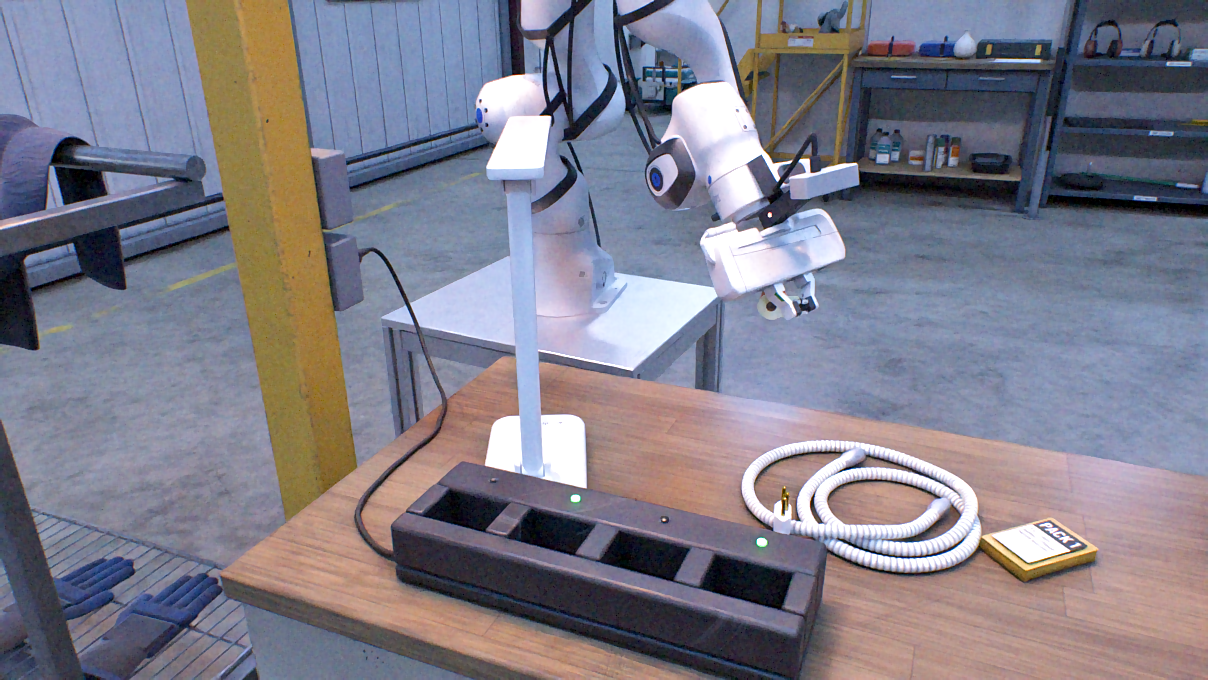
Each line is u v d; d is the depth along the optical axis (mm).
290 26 883
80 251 1281
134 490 2603
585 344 1320
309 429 1000
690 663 662
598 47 10126
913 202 5801
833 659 673
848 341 3595
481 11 7765
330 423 1030
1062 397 3095
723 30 1141
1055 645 685
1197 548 799
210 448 2831
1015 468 930
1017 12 5671
